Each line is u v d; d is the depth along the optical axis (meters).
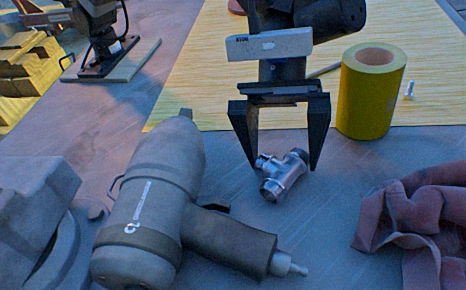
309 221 0.385
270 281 0.341
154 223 0.321
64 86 0.720
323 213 0.391
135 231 0.307
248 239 0.335
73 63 0.800
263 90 0.389
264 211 0.405
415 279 0.298
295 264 0.332
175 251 0.322
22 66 2.084
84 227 0.406
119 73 0.702
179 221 0.344
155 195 0.339
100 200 0.459
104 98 0.657
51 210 0.372
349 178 0.422
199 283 0.351
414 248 0.320
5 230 0.313
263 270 0.316
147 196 0.337
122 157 0.518
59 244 0.368
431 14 0.706
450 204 0.315
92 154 0.535
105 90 0.679
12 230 0.320
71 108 0.648
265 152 0.479
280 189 0.389
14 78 2.157
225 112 0.561
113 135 0.563
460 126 0.459
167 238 0.318
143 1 1.062
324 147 0.469
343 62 0.415
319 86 0.376
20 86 2.176
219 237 0.335
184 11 0.939
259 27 0.331
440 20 0.681
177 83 0.654
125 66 0.722
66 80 0.731
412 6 0.747
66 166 0.399
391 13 0.737
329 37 0.358
